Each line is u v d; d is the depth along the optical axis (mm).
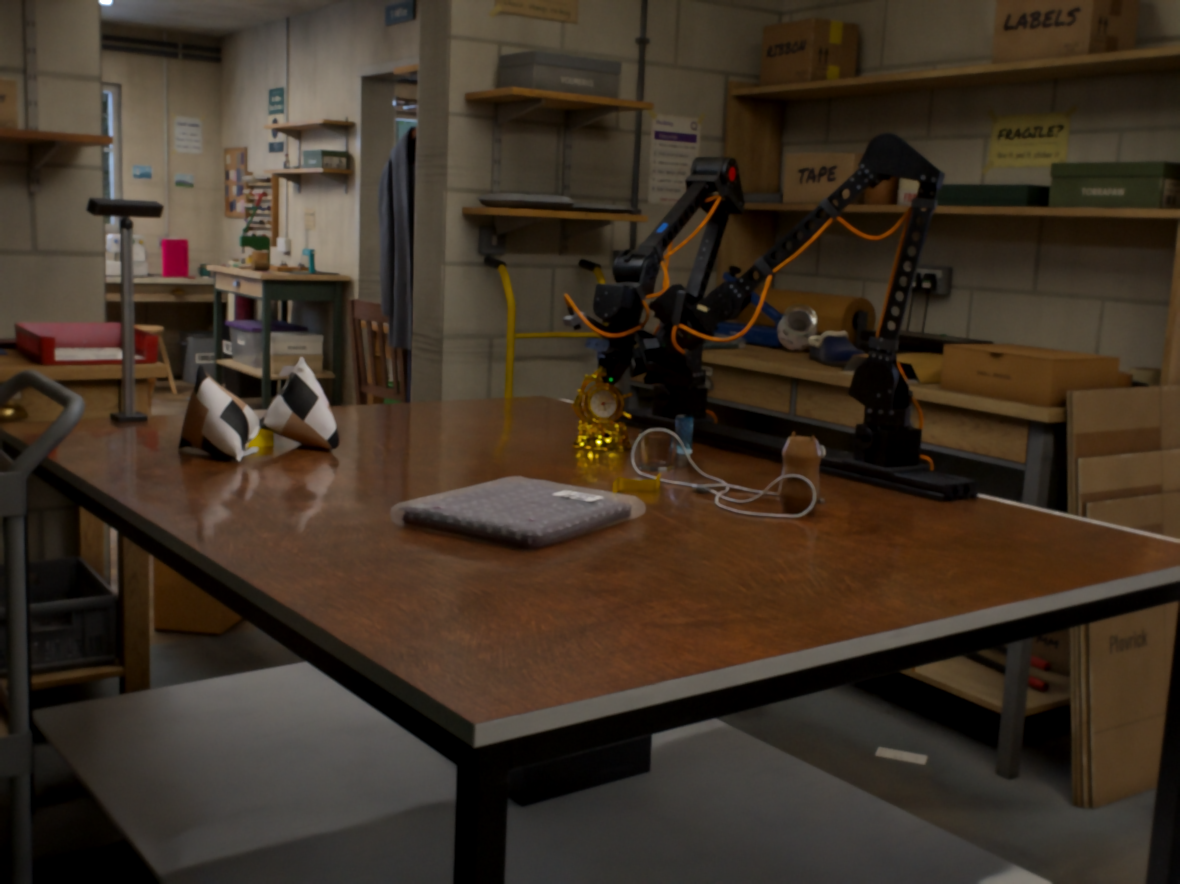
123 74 9226
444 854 2133
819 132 4433
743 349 4055
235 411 2286
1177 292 3105
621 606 1505
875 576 1691
